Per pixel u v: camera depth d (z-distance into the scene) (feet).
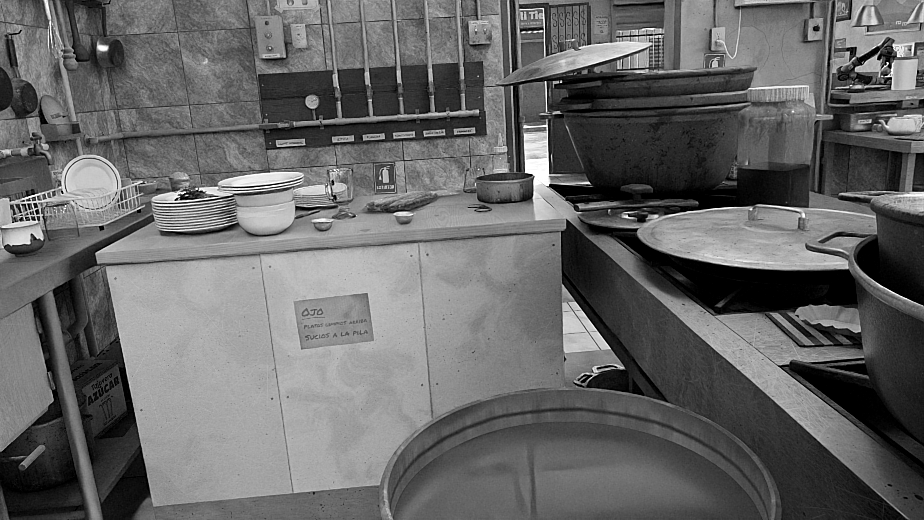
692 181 7.012
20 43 8.773
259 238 5.870
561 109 6.979
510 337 6.220
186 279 5.850
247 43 11.252
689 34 11.788
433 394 6.298
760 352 3.366
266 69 11.376
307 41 11.319
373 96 11.583
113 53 10.613
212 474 6.319
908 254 2.272
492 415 3.061
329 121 11.492
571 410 3.108
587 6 27.187
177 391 6.092
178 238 6.073
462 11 11.398
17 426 4.824
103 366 7.313
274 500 6.430
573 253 6.516
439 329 6.146
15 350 4.868
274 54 11.064
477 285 6.072
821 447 2.533
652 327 4.362
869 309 2.415
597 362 9.148
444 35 11.469
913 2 21.107
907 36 21.491
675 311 3.985
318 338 6.073
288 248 5.819
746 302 6.095
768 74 12.069
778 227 4.683
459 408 2.964
